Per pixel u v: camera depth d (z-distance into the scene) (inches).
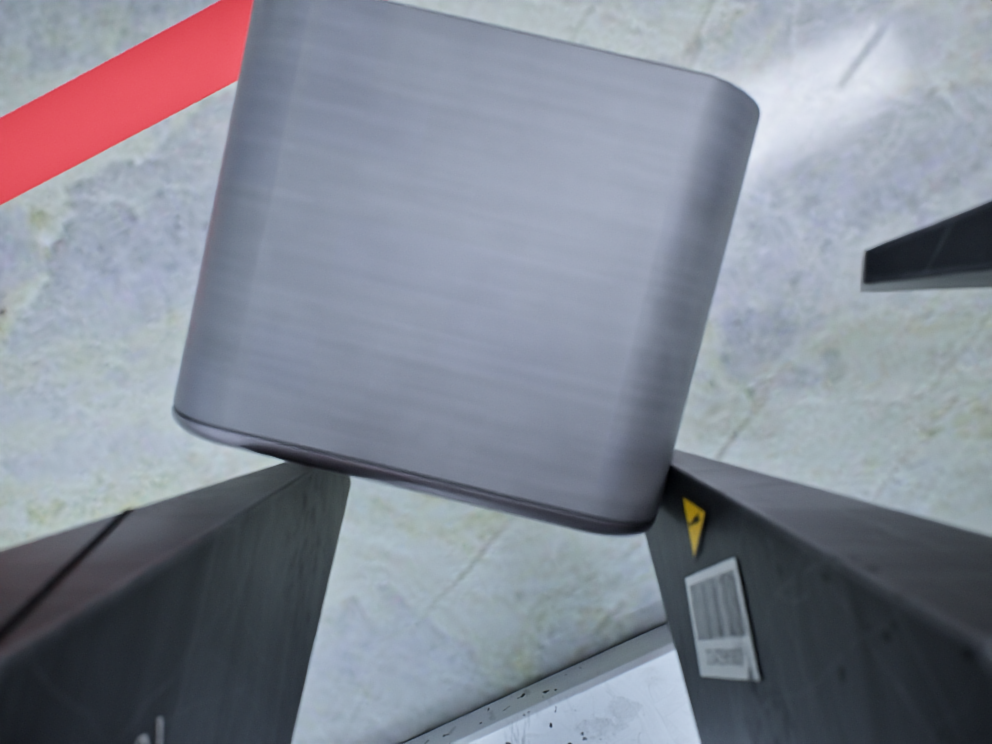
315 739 7.78
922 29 7.08
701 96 3.56
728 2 7.12
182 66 7.32
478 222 3.64
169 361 7.54
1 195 7.47
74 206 7.46
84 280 7.51
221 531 2.73
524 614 7.61
